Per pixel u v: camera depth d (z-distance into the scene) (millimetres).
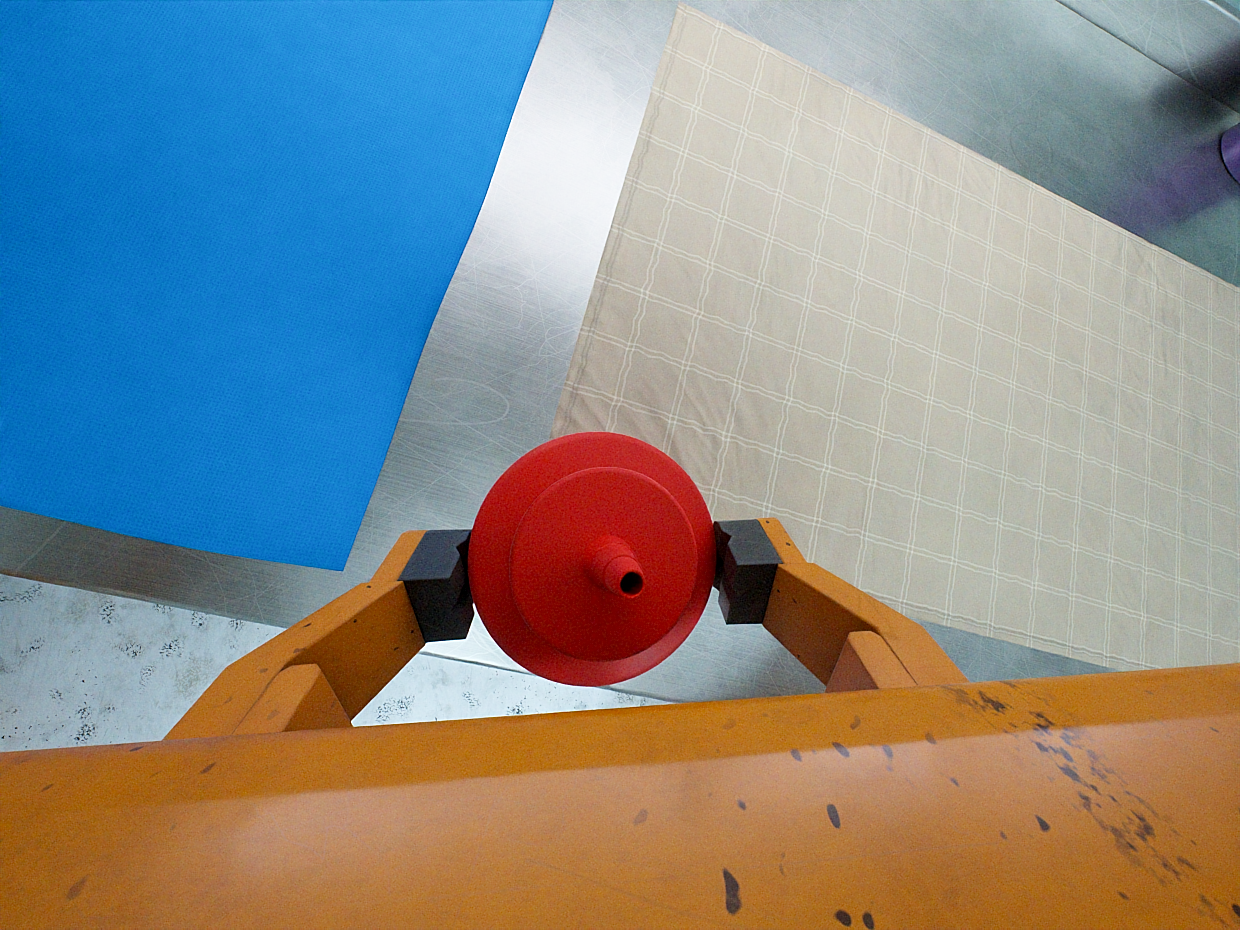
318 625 63
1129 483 341
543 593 72
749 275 287
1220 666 52
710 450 265
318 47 243
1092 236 370
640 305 267
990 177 351
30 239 201
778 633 83
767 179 301
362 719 371
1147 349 367
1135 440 349
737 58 309
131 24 223
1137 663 319
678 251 278
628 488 77
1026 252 349
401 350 232
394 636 74
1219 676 50
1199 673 51
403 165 245
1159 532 342
